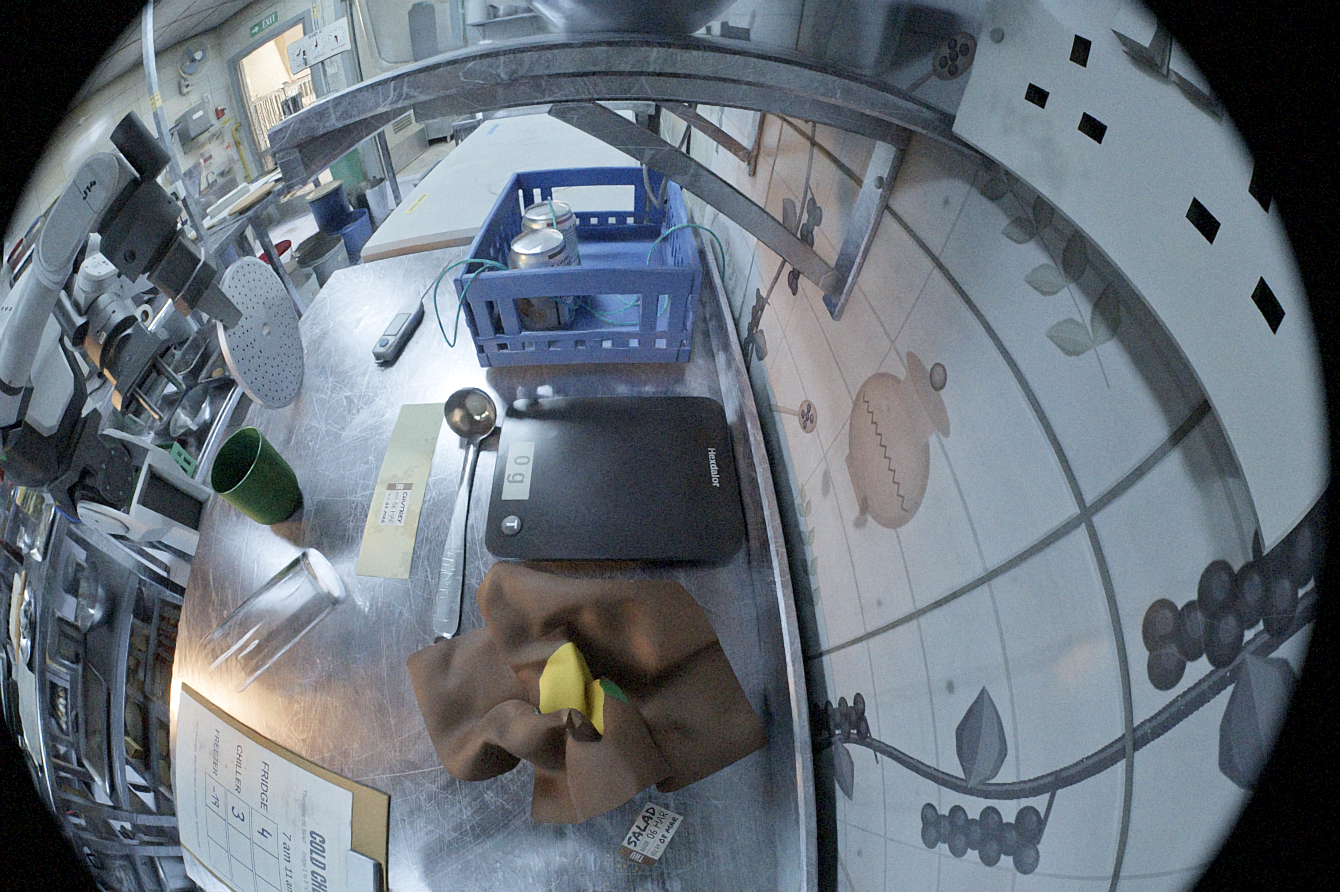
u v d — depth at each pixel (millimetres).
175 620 793
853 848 186
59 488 188
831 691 261
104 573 531
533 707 250
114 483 310
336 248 1621
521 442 394
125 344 215
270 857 167
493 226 429
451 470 396
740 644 325
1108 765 51
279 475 326
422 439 412
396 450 404
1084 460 86
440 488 385
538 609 276
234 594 304
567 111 148
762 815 252
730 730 262
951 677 145
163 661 706
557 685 271
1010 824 82
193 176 1242
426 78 78
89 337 159
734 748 256
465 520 367
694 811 255
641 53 81
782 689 268
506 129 1057
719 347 458
